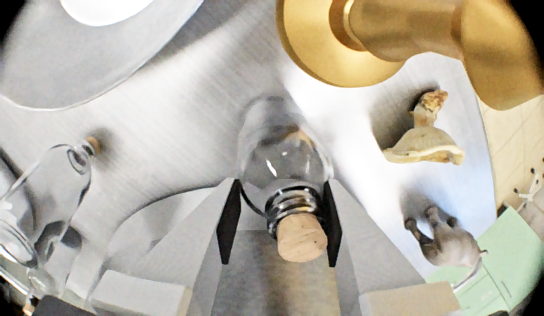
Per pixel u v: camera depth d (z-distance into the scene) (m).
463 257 0.184
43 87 0.090
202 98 0.150
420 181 0.199
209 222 0.075
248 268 0.118
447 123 0.171
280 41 0.135
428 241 0.196
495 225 1.524
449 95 0.159
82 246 0.210
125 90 0.142
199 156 0.171
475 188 0.214
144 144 0.162
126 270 0.125
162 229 0.149
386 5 0.071
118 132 0.155
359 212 0.079
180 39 0.130
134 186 0.178
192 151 0.168
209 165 0.175
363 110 0.162
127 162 0.168
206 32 0.130
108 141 0.158
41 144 0.151
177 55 0.135
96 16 0.111
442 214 0.226
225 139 0.166
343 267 0.067
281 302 0.102
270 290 0.107
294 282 0.113
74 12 0.106
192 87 0.146
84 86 0.093
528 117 1.167
